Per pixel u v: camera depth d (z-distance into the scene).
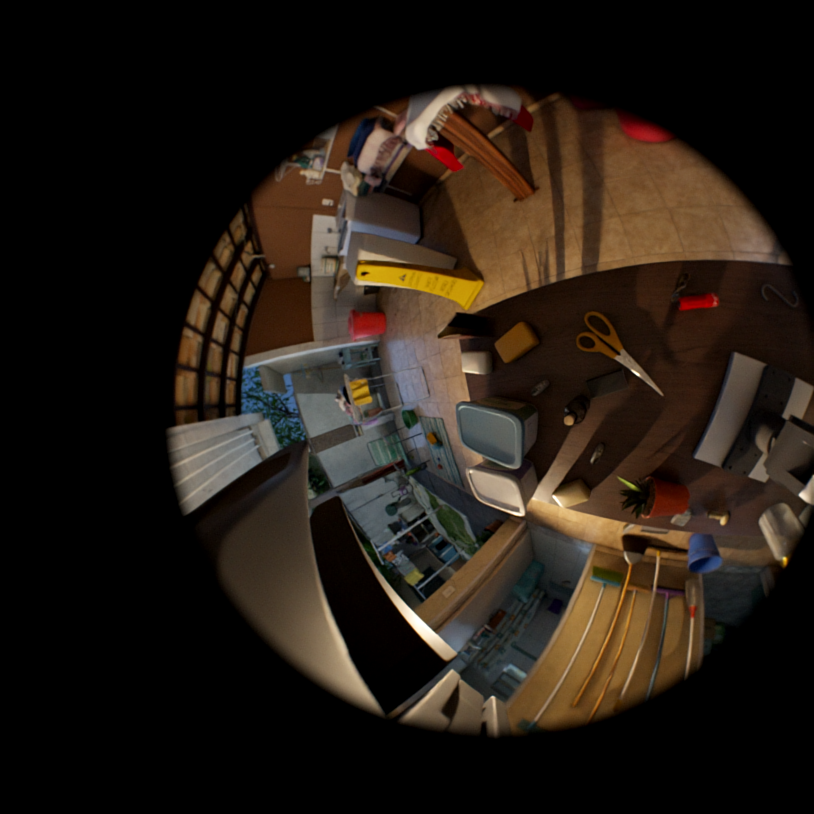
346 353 2.538
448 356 1.717
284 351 1.490
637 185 0.306
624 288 0.206
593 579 0.911
